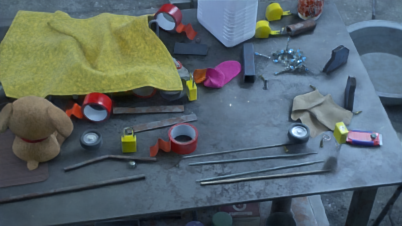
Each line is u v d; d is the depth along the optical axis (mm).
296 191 2056
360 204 2240
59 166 2098
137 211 1999
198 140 2174
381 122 2237
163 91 2241
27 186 2048
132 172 2089
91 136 2117
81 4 3874
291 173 2089
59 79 2249
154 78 2236
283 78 2356
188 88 2263
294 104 2249
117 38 2437
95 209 2001
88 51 2376
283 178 2085
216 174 2090
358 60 2420
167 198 2030
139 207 2008
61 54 2327
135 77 2225
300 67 2361
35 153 2063
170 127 2206
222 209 2513
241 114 2247
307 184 2073
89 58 2376
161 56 2364
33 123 1998
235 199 2033
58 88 2233
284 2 2614
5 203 2008
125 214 1992
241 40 2437
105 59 2325
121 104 2265
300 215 2710
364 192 2203
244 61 2358
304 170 2106
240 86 2328
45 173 2075
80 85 2222
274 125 2220
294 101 2261
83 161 2112
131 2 3893
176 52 2418
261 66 2391
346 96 2295
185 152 2130
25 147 2062
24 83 2284
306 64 2402
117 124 2209
